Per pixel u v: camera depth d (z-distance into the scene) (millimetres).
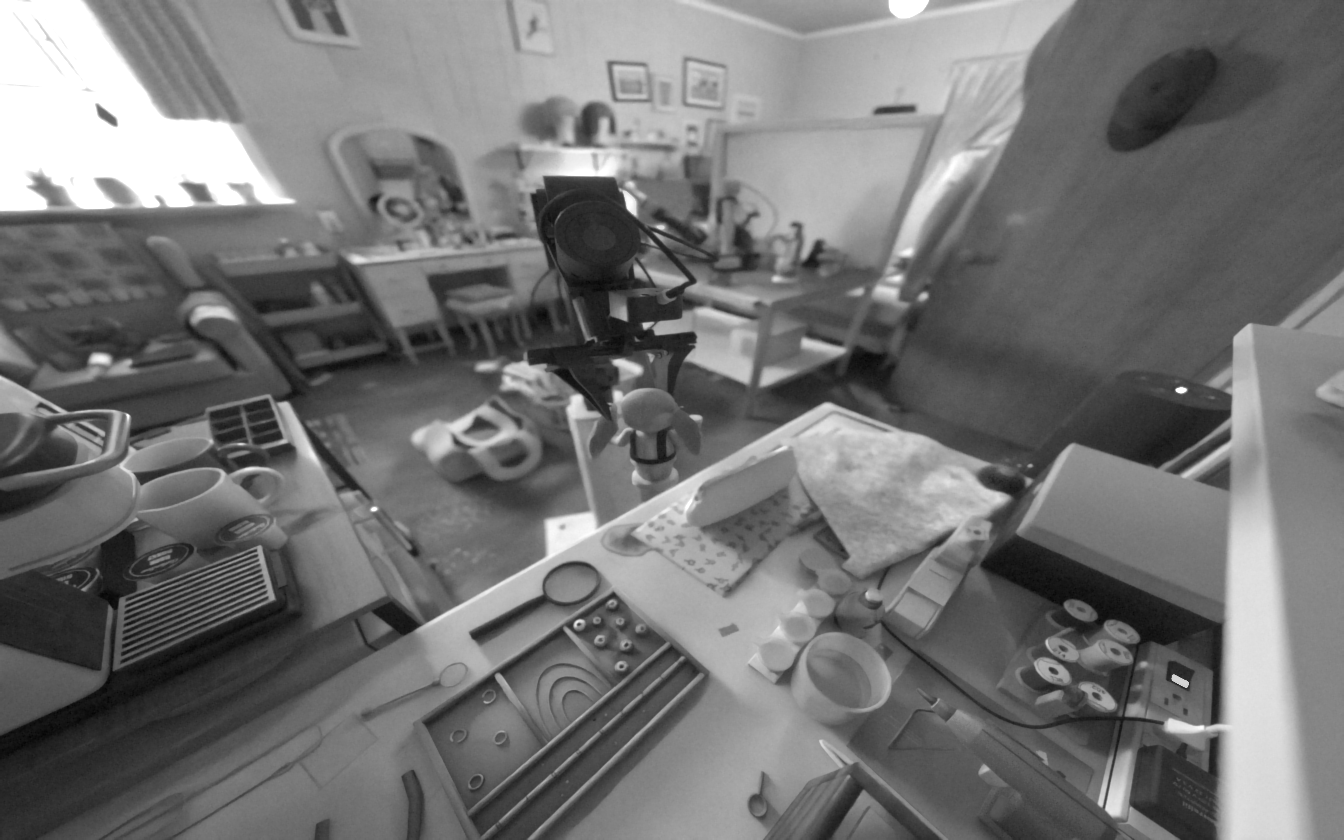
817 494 650
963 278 1686
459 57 2152
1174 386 659
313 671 456
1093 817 263
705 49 2955
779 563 544
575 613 467
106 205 1658
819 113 3615
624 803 337
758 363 1781
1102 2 1134
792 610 486
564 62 2458
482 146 2427
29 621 306
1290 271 1148
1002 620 481
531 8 2214
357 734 374
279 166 1960
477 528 1397
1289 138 1049
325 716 385
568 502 1512
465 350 2693
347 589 443
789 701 404
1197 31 1060
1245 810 86
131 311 1777
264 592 397
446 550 1316
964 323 1767
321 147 2014
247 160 1888
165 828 319
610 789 344
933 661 438
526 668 421
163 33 1546
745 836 322
